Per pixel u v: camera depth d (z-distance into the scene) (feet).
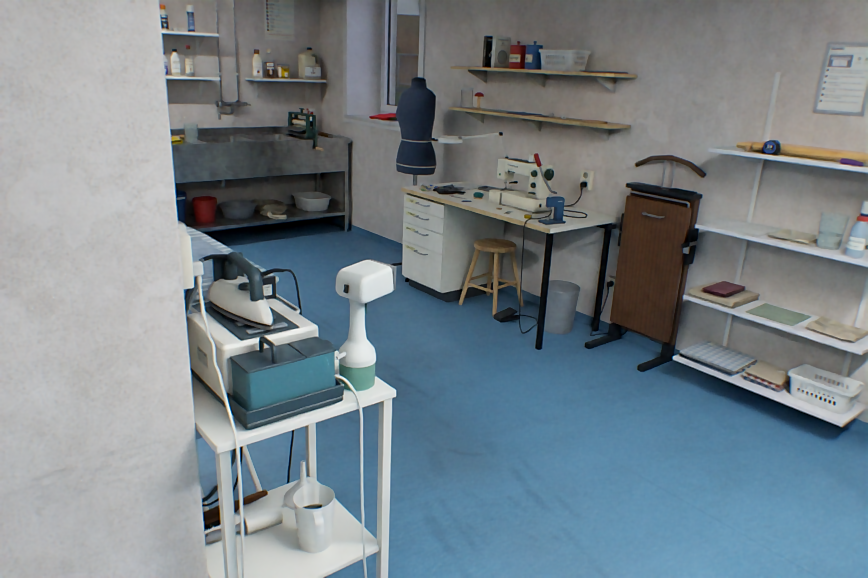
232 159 18.394
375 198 20.220
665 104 12.192
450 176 17.293
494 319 14.568
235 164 18.487
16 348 4.037
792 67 10.396
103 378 4.412
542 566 7.407
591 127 12.843
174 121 19.100
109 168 4.080
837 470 9.479
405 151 16.364
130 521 4.818
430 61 17.134
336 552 5.996
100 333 4.320
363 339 5.487
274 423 5.001
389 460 5.812
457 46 16.250
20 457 4.226
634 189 12.730
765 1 10.541
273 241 19.951
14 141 3.737
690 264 12.349
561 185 14.438
